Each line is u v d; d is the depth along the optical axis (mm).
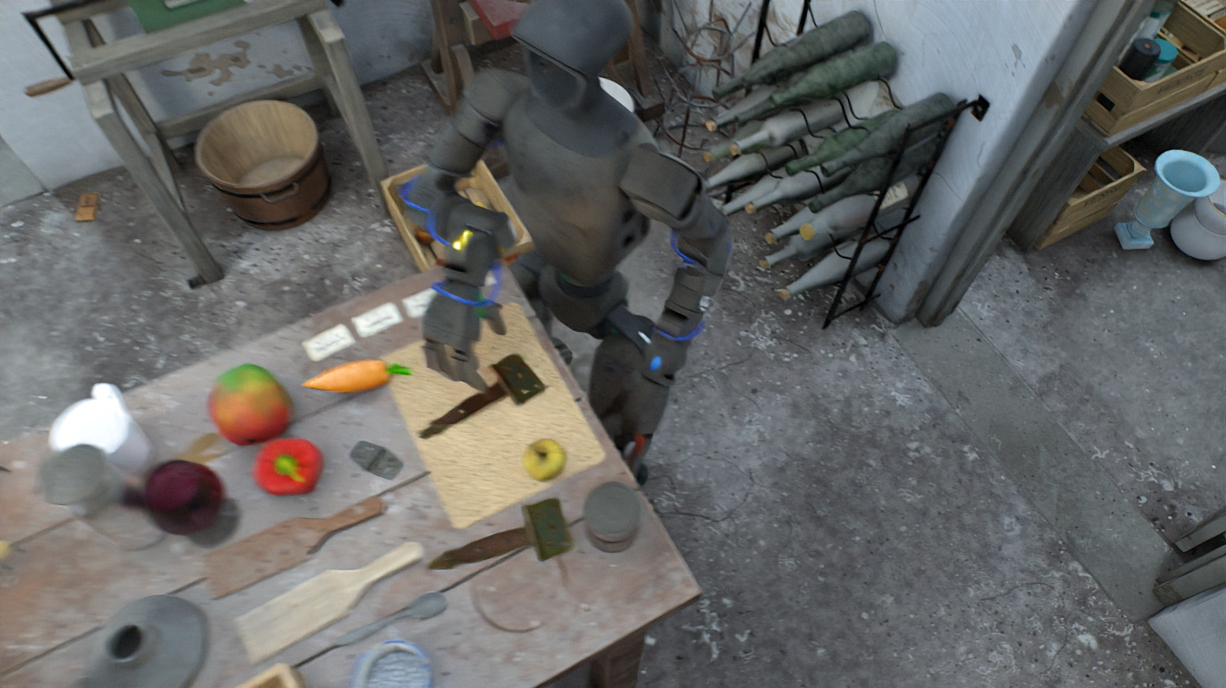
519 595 1081
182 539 1111
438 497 1146
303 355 1256
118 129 1857
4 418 2123
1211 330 2322
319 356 1253
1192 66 1967
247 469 1162
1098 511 2050
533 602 1077
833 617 1908
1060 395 2211
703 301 1287
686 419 2156
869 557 1979
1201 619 1760
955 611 1920
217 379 1158
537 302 1526
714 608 1914
